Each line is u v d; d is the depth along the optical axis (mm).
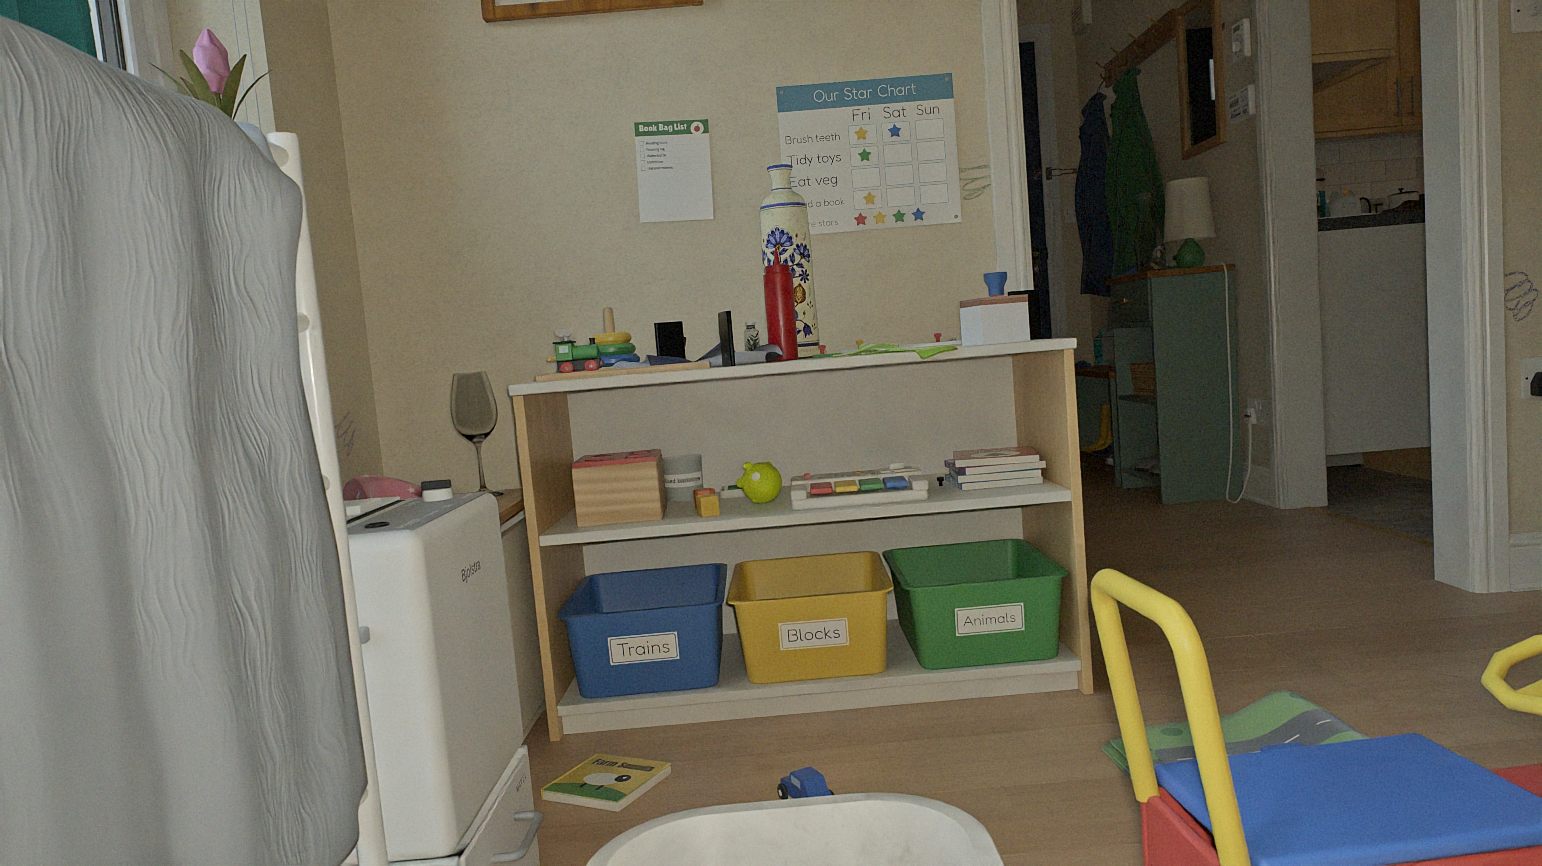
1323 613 2146
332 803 774
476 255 2107
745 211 2109
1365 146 5042
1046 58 4964
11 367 518
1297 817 826
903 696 1818
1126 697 918
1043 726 1667
